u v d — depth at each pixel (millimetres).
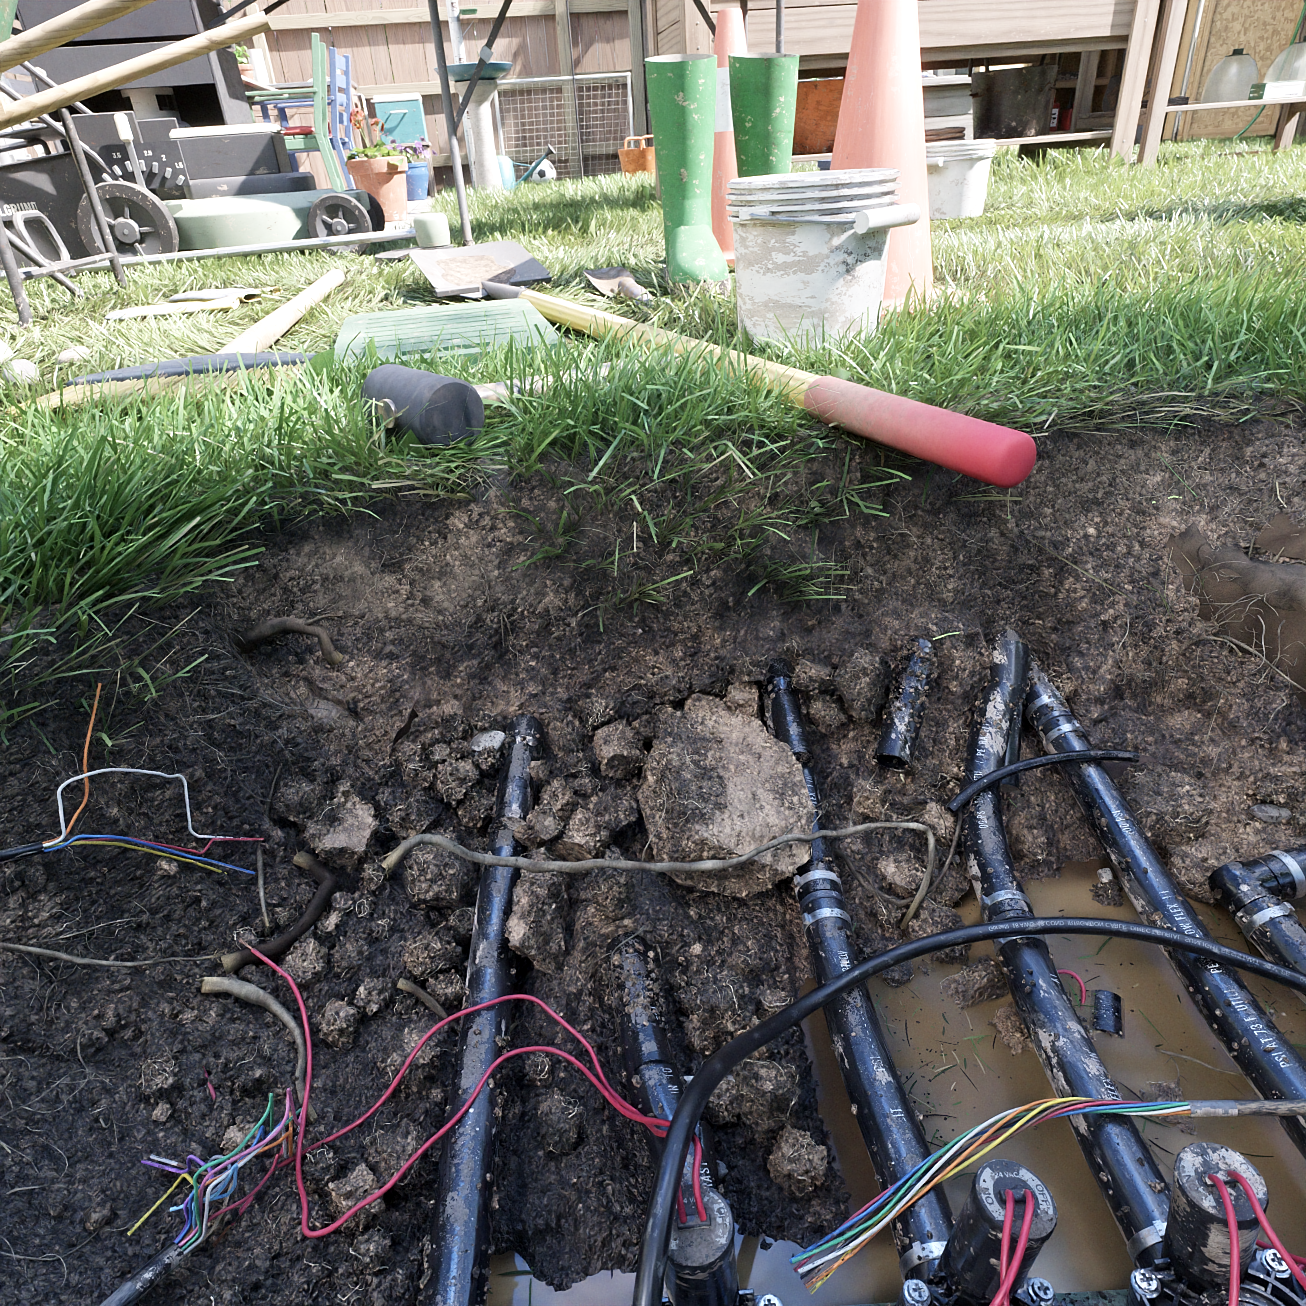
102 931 549
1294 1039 571
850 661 756
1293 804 706
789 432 764
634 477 760
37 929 522
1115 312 945
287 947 597
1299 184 2398
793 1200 500
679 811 647
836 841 713
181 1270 452
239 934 597
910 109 1137
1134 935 571
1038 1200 362
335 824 646
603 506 770
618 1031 556
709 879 645
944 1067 569
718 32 1751
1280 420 774
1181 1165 371
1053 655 802
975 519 798
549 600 767
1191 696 758
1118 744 745
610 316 1200
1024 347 822
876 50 1112
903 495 794
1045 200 2625
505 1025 563
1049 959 577
